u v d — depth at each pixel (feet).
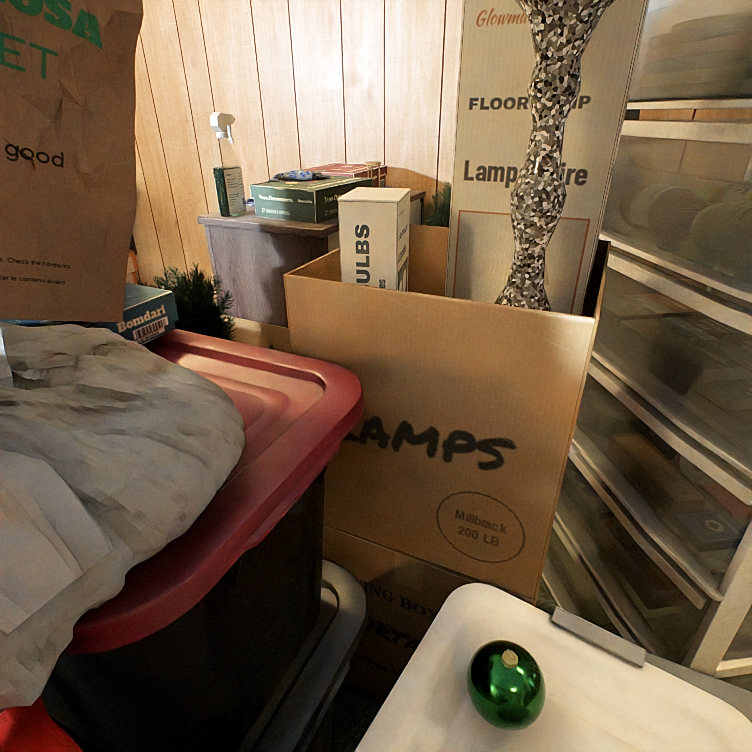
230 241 4.779
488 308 1.748
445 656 1.535
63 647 0.876
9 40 1.467
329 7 5.924
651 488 2.876
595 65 1.805
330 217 4.613
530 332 1.721
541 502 2.019
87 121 1.676
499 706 1.274
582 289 2.164
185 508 1.066
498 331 1.770
